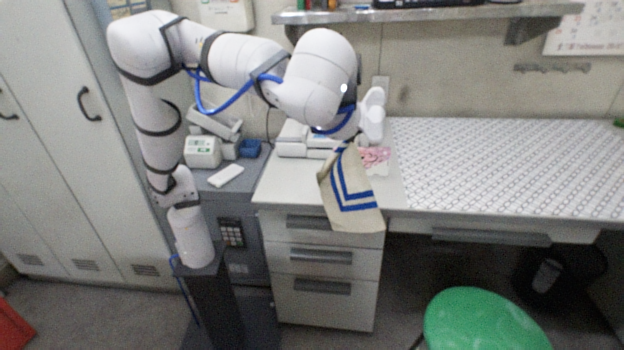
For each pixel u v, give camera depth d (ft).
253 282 4.731
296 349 4.032
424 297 4.562
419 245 5.401
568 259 4.777
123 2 3.001
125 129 3.257
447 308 2.893
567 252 4.804
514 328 2.707
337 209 2.480
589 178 2.971
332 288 3.428
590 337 3.972
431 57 3.917
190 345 4.105
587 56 3.667
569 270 4.402
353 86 1.270
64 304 4.770
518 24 3.564
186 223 2.744
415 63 3.984
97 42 2.864
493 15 2.870
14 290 5.036
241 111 4.729
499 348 2.575
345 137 1.606
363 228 2.305
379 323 4.267
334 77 1.045
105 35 2.927
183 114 4.365
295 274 3.540
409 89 4.181
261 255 4.343
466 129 3.950
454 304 2.923
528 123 4.003
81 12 2.686
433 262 5.082
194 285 3.203
